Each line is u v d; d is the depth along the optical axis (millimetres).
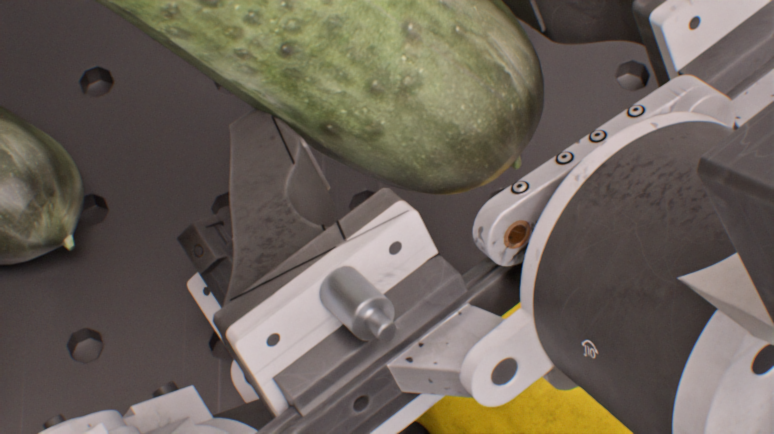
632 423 333
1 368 669
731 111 359
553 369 365
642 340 321
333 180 696
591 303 332
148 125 703
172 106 706
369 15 400
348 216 363
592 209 336
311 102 408
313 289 354
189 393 517
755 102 373
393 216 358
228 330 353
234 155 411
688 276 316
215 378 668
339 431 360
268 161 404
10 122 658
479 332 356
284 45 397
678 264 319
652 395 320
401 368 358
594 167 341
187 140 701
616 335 326
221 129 703
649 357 319
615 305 327
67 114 705
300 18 395
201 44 399
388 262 361
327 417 357
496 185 696
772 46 377
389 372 360
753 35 377
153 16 395
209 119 704
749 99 374
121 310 677
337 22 397
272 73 402
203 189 694
